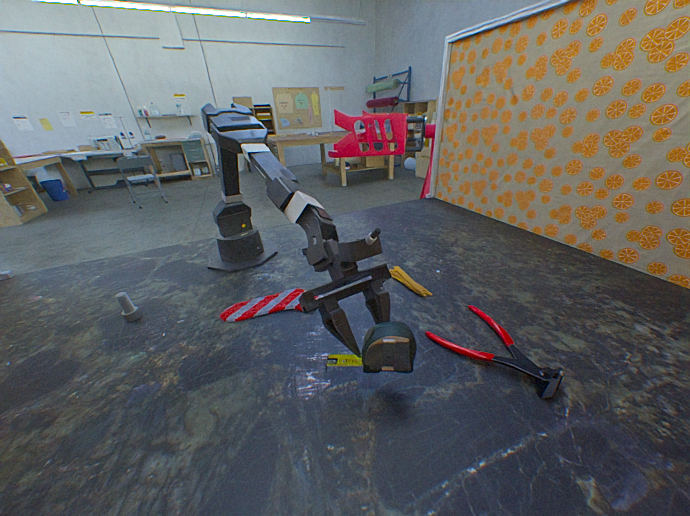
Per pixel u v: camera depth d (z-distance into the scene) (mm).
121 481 320
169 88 5734
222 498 301
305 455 336
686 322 510
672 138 572
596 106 674
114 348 510
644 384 402
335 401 398
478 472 313
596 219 729
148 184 5839
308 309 357
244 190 5088
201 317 581
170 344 514
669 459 317
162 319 580
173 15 5210
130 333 545
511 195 940
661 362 435
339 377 434
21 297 678
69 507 300
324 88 6925
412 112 5949
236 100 6003
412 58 5781
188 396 415
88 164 5744
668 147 580
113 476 324
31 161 4235
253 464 330
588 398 386
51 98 5123
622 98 627
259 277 717
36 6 4597
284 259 802
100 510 296
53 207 4556
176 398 413
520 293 610
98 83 5284
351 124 1568
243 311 581
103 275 761
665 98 568
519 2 3604
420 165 5252
